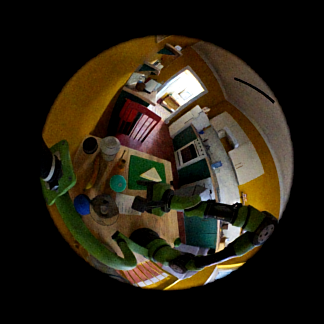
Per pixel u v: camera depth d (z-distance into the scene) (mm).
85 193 177
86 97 92
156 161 580
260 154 774
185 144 2005
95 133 431
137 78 540
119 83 280
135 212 316
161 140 2106
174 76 1134
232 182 1300
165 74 1076
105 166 301
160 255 116
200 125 2067
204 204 135
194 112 1891
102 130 621
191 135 1907
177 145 2224
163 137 2245
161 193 178
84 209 114
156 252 133
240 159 1062
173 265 66
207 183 1315
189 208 144
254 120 794
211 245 681
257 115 562
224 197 1347
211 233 858
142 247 140
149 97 674
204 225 1050
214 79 977
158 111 2879
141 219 319
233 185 1259
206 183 1341
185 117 2142
